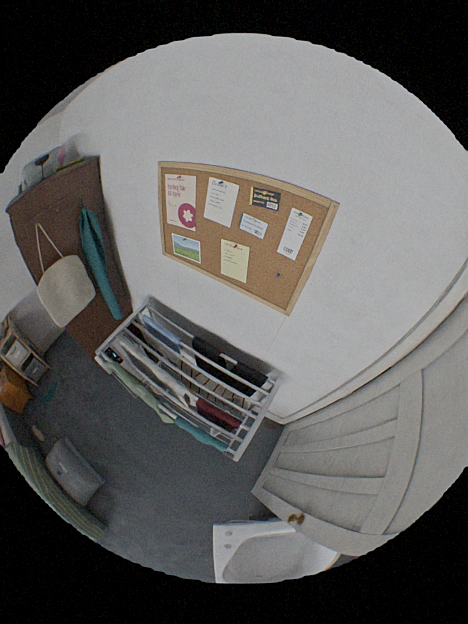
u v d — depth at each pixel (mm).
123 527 581
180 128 410
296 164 380
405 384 466
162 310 1265
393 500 175
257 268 653
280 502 672
